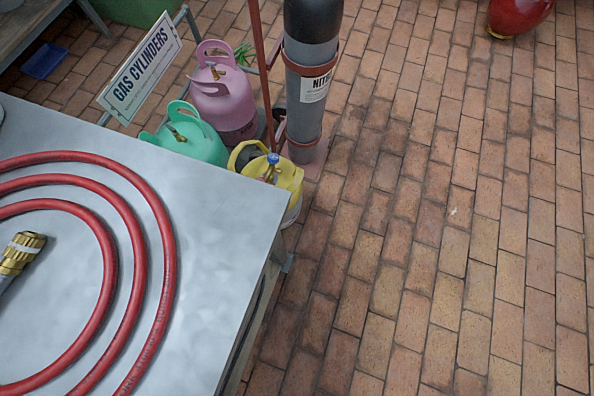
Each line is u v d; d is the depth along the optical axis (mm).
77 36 1542
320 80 712
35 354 232
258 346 976
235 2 1649
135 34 1548
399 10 1627
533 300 1034
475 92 1400
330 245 1110
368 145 1284
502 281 1060
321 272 1071
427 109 1360
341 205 1174
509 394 925
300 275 1066
